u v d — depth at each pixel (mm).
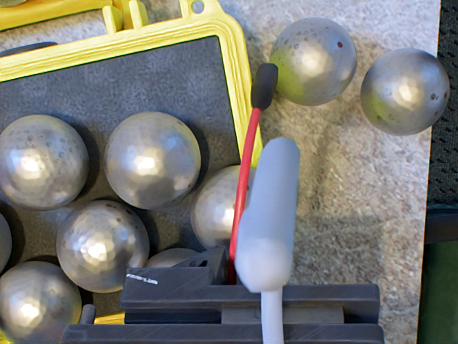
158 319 254
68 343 241
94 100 331
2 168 307
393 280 415
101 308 365
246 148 287
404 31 371
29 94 333
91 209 319
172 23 317
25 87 332
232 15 375
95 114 333
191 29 315
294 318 237
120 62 325
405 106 343
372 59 377
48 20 383
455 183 1183
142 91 328
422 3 366
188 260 283
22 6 367
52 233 354
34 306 324
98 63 326
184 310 253
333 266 415
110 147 306
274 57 352
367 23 371
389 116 349
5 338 339
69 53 323
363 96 358
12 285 327
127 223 318
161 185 302
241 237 89
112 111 332
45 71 327
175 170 300
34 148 302
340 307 238
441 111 351
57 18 382
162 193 305
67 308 332
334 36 340
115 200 346
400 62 343
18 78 331
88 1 364
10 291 326
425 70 340
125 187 305
